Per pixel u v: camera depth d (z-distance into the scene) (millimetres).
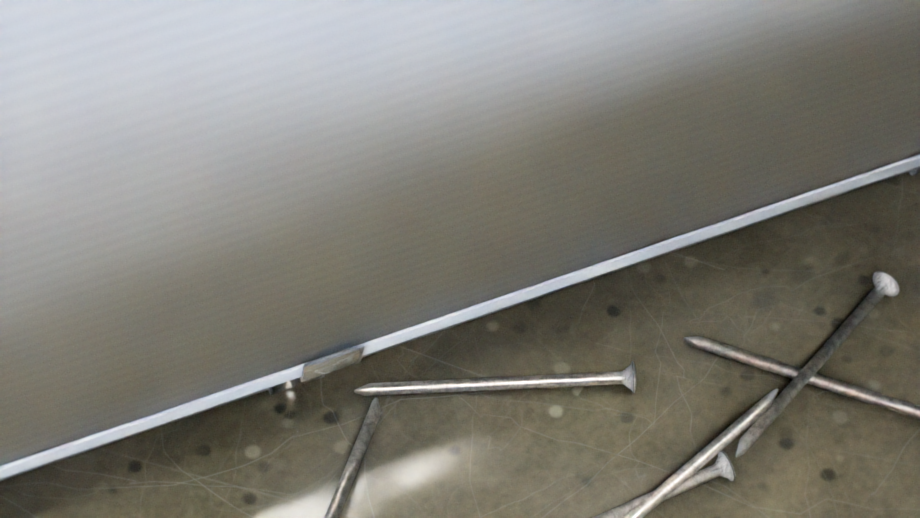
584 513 584
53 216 401
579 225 526
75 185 391
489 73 416
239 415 603
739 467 592
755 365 608
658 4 416
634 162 498
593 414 602
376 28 378
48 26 332
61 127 367
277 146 410
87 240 417
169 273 451
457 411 603
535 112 444
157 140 387
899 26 480
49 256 418
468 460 594
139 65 356
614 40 424
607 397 605
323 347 540
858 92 512
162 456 596
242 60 369
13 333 449
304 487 590
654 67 446
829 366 610
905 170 585
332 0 361
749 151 523
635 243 558
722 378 608
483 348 615
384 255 492
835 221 639
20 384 480
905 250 632
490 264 528
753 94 485
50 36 336
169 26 347
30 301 436
